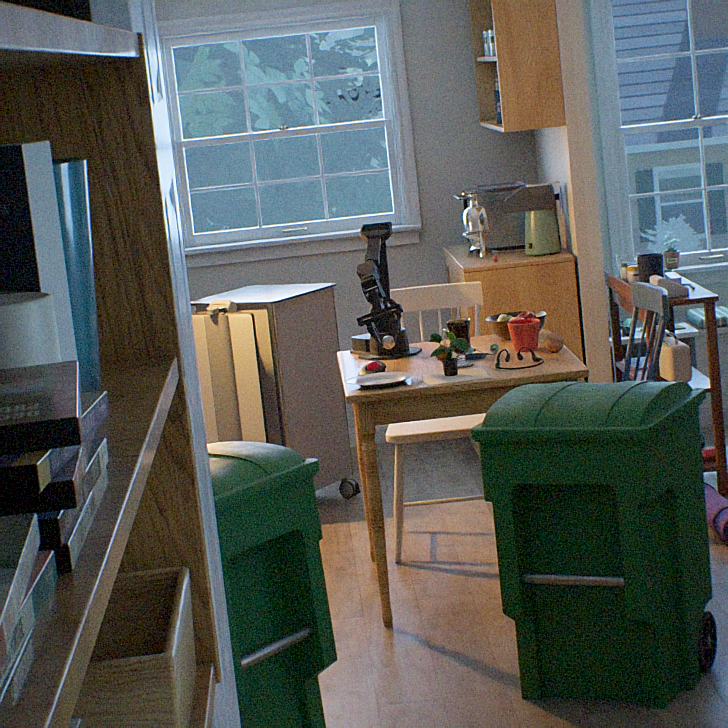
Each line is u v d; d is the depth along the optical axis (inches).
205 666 61.90
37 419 35.32
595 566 196.83
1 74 59.10
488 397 229.06
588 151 298.13
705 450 281.08
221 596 100.24
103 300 60.34
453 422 264.29
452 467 317.59
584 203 299.36
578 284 303.07
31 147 48.26
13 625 27.43
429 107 335.00
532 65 295.83
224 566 173.13
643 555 190.11
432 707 202.68
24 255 48.63
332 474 298.87
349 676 215.75
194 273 337.51
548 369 229.73
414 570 256.98
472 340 258.58
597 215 299.76
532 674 201.14
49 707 27.40
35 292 46.97
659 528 194.65
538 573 196.67
